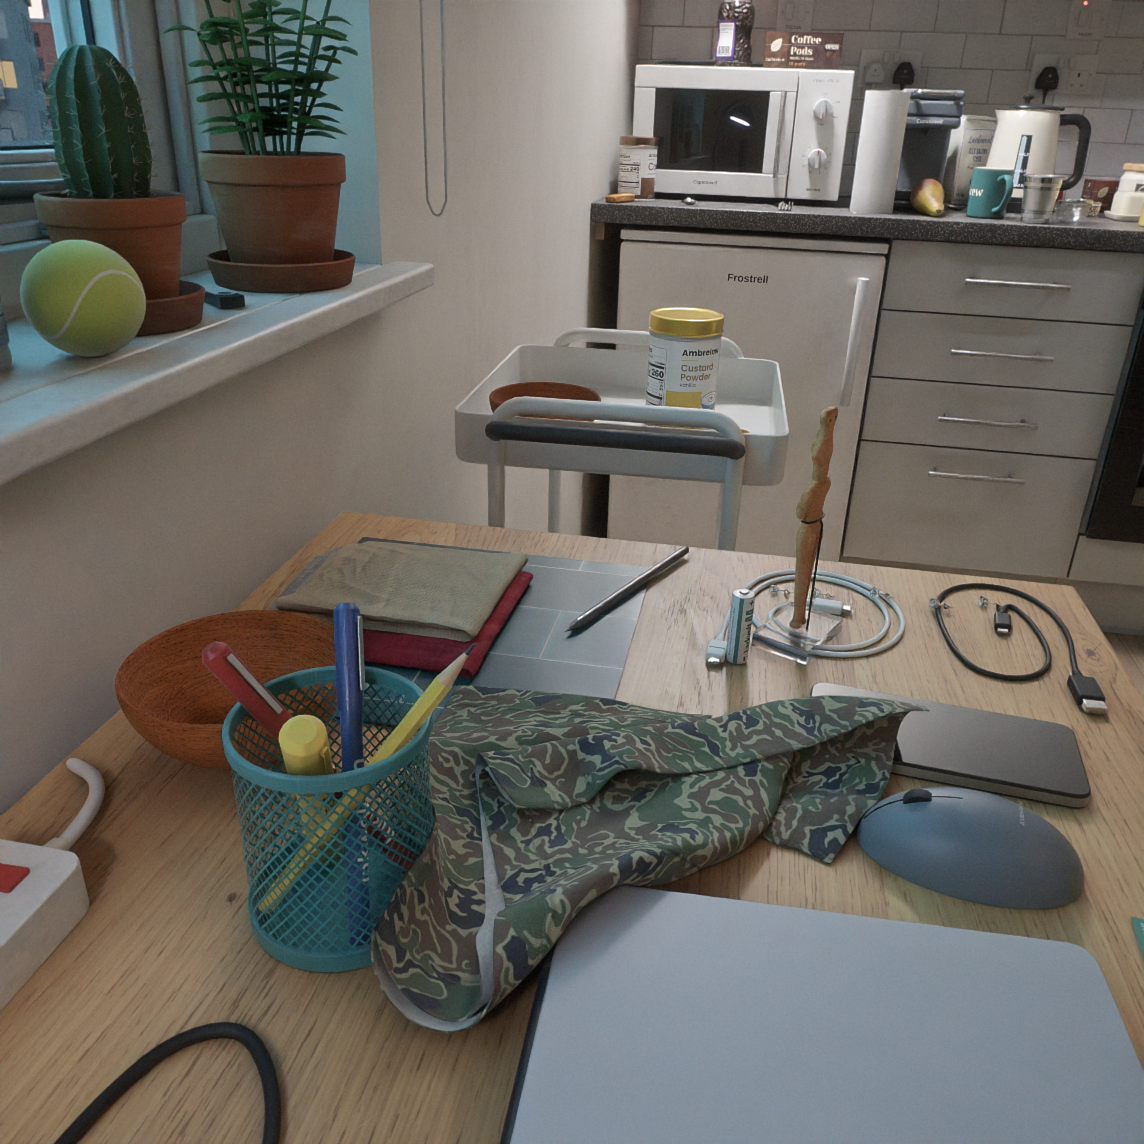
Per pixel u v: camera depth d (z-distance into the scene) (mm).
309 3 872
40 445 457
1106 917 437
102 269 541
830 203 2234
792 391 2110
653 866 415
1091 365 1991
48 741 551
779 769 504
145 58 830
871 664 637
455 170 1147
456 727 547
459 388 1256
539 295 1650
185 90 863
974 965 382
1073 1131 319
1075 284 1934
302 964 393
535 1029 351
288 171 754
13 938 375
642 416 935
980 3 2259
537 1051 341
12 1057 355
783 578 747
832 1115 322
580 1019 353
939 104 2004
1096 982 376
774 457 953
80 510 557
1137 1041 377
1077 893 444
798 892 445
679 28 2394
